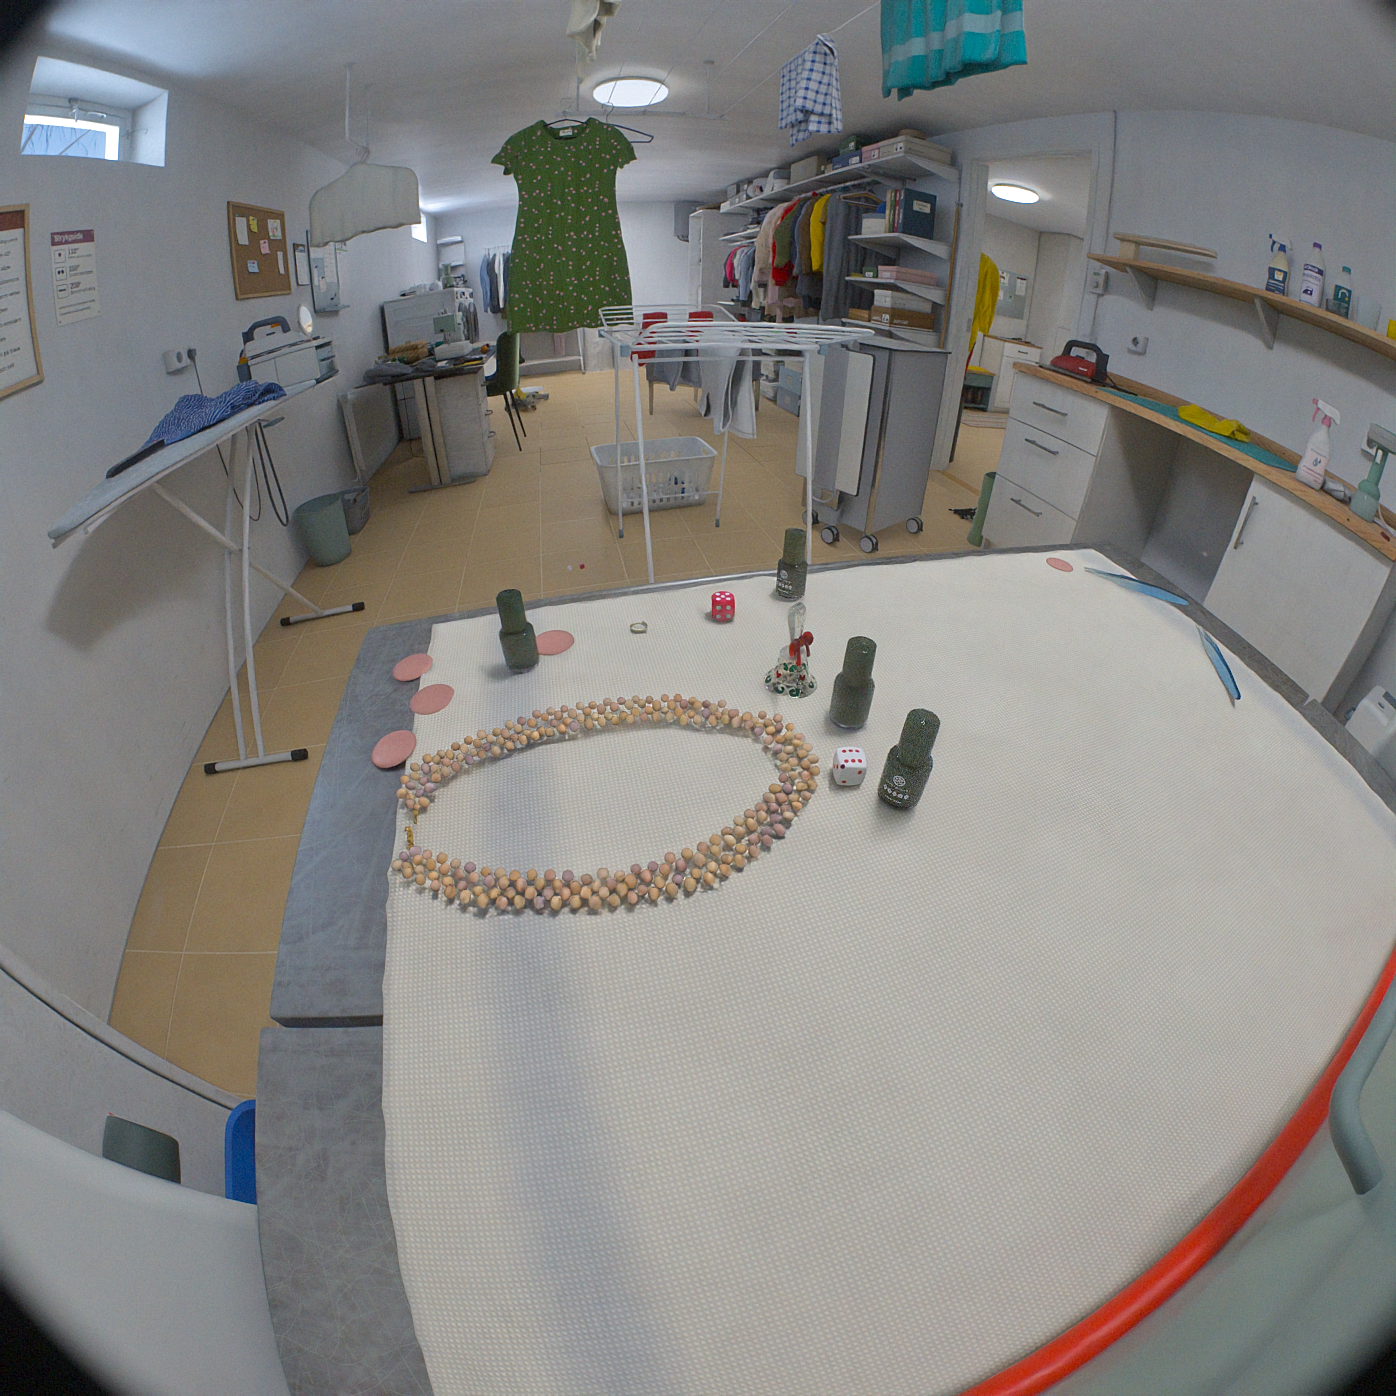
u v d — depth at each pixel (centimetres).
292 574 213.3
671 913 22.0
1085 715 32.3
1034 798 26.9
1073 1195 11.7
